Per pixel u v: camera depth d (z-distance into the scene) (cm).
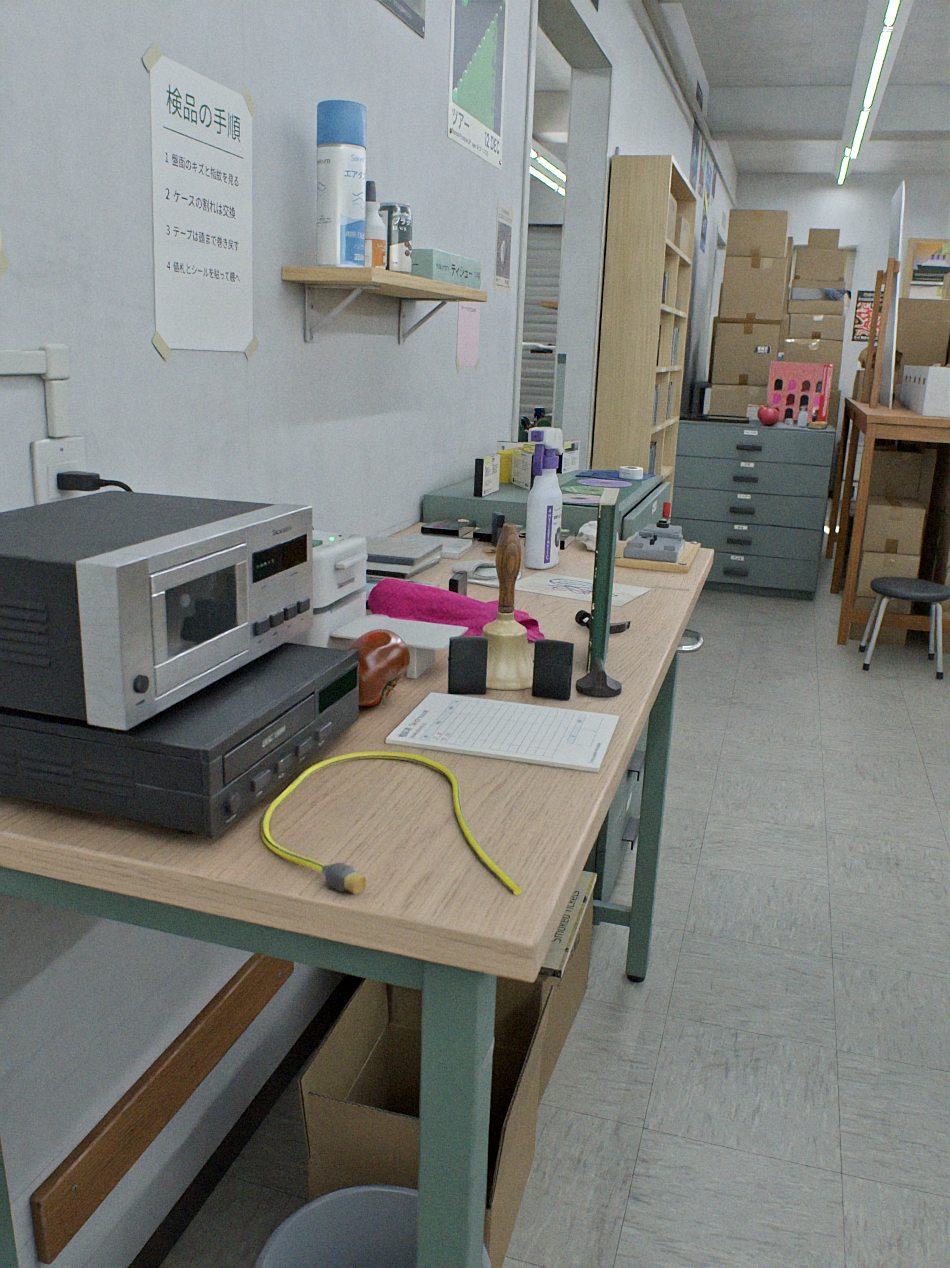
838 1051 178.6
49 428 94.2
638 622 127.9
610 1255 136.0
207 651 72.4
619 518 183.6
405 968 65.9
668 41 406.2
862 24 458.8
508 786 78.8
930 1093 168.6
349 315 155.0
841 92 565.1
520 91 226.6
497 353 233.3
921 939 214.6
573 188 328.7
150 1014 123.4
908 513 423.8
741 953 207.7
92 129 95.1
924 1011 190.4
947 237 824.2
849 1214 143.7
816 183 842.5
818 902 228.2
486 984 64.8
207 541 70.8
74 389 97.5
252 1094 153.6
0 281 86.6
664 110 431.8
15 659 65.5
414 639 102.6
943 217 821.3
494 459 197.3
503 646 101.3
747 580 517.1
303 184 136.1
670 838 256.2
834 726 338.7
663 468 425.6
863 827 265.9
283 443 139.6
